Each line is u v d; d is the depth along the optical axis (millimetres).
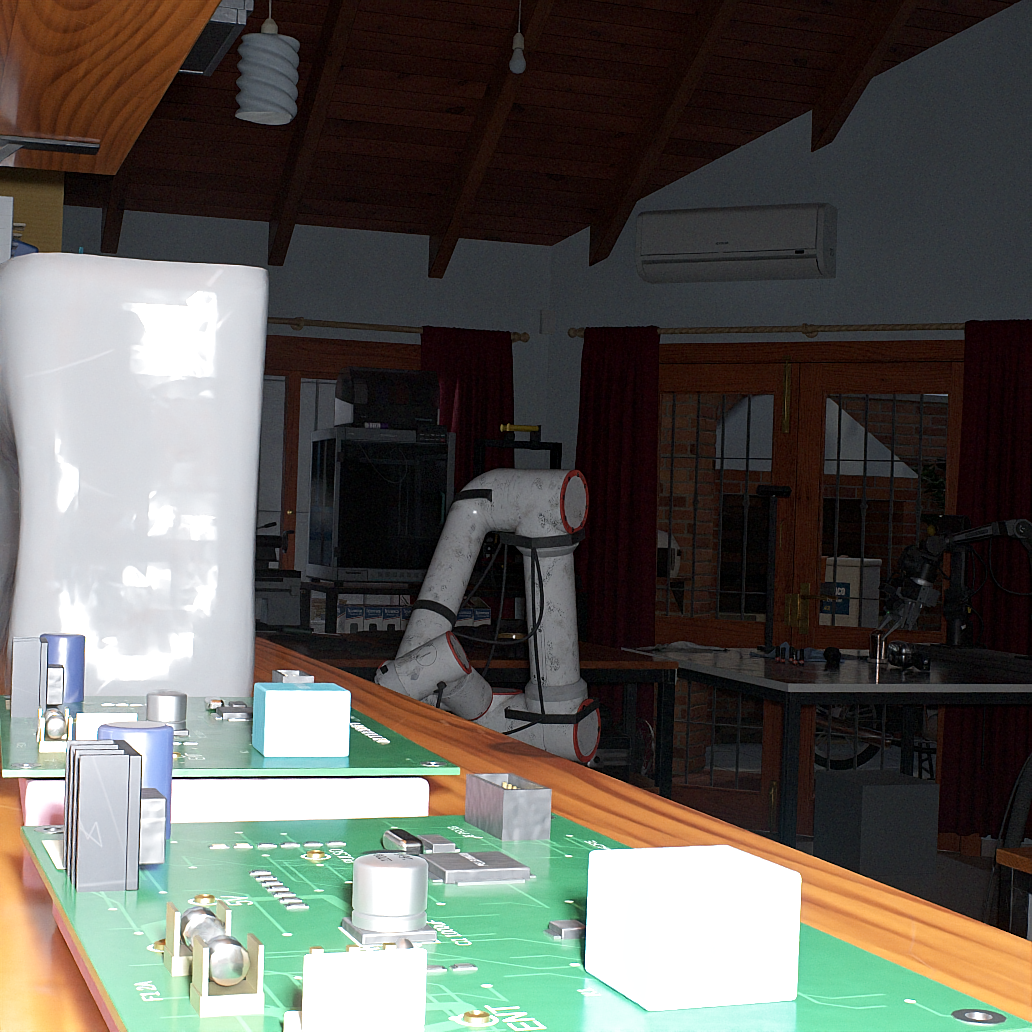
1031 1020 260
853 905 338
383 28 6869
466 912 251
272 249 7650
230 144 7291
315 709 408
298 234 7775
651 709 7774
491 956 226
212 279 7655
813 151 7603
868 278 7488
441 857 281
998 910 3319
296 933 235
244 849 293
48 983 263
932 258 7368
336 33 6644
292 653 907
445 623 3081
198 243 7635
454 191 7611
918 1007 208
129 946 225
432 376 7886
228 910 213
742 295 7736
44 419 7432
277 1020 194
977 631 7135
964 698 4925
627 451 7809
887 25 7026
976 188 7291
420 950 184
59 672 470
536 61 7139
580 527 3182
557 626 3182
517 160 7625
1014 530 5358
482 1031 193
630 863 212
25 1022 242
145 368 7508
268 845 296
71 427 7338
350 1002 181
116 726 296
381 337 7897
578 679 3228
